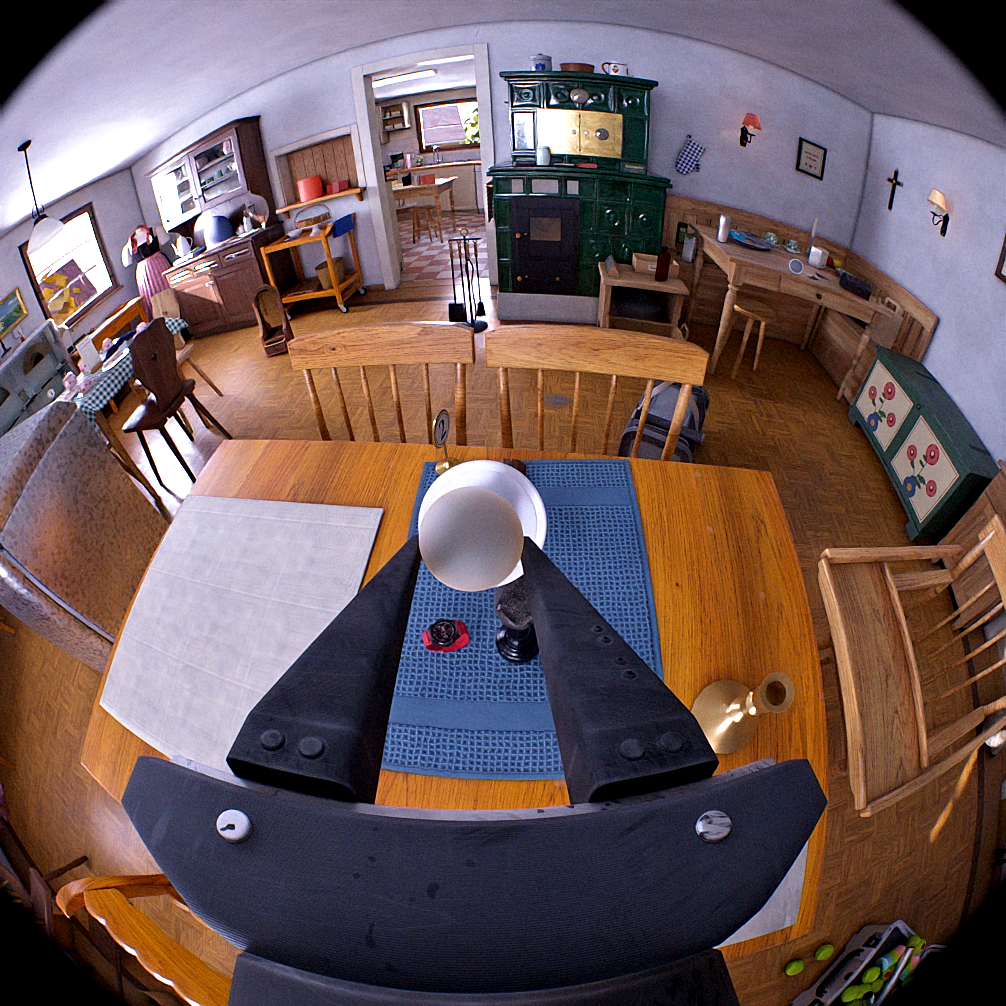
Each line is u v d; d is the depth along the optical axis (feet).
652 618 1.521
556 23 4.033
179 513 1.977
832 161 4.804
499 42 4.602
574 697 0.240
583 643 0.298
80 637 2.366
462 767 1.192
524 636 1.350
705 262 7.448
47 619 1.984
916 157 2.554
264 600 1.617
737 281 5.300
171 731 1.155
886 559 1.490
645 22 3.385
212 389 7.716
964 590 2.901
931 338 4.330
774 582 1.569
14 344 4.085
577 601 0.366
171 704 1.240
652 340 2.211
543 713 1.313
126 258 7.078
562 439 5.841
